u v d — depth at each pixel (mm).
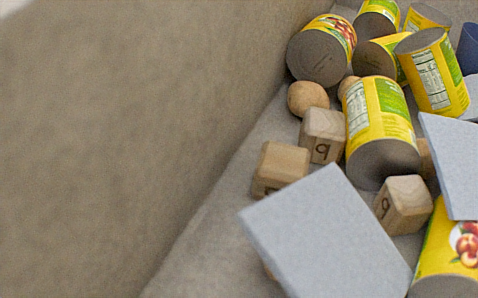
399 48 411
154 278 280
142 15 156
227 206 339
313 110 373
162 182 242
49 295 155
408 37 428
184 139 251
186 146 258
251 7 277
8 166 112
